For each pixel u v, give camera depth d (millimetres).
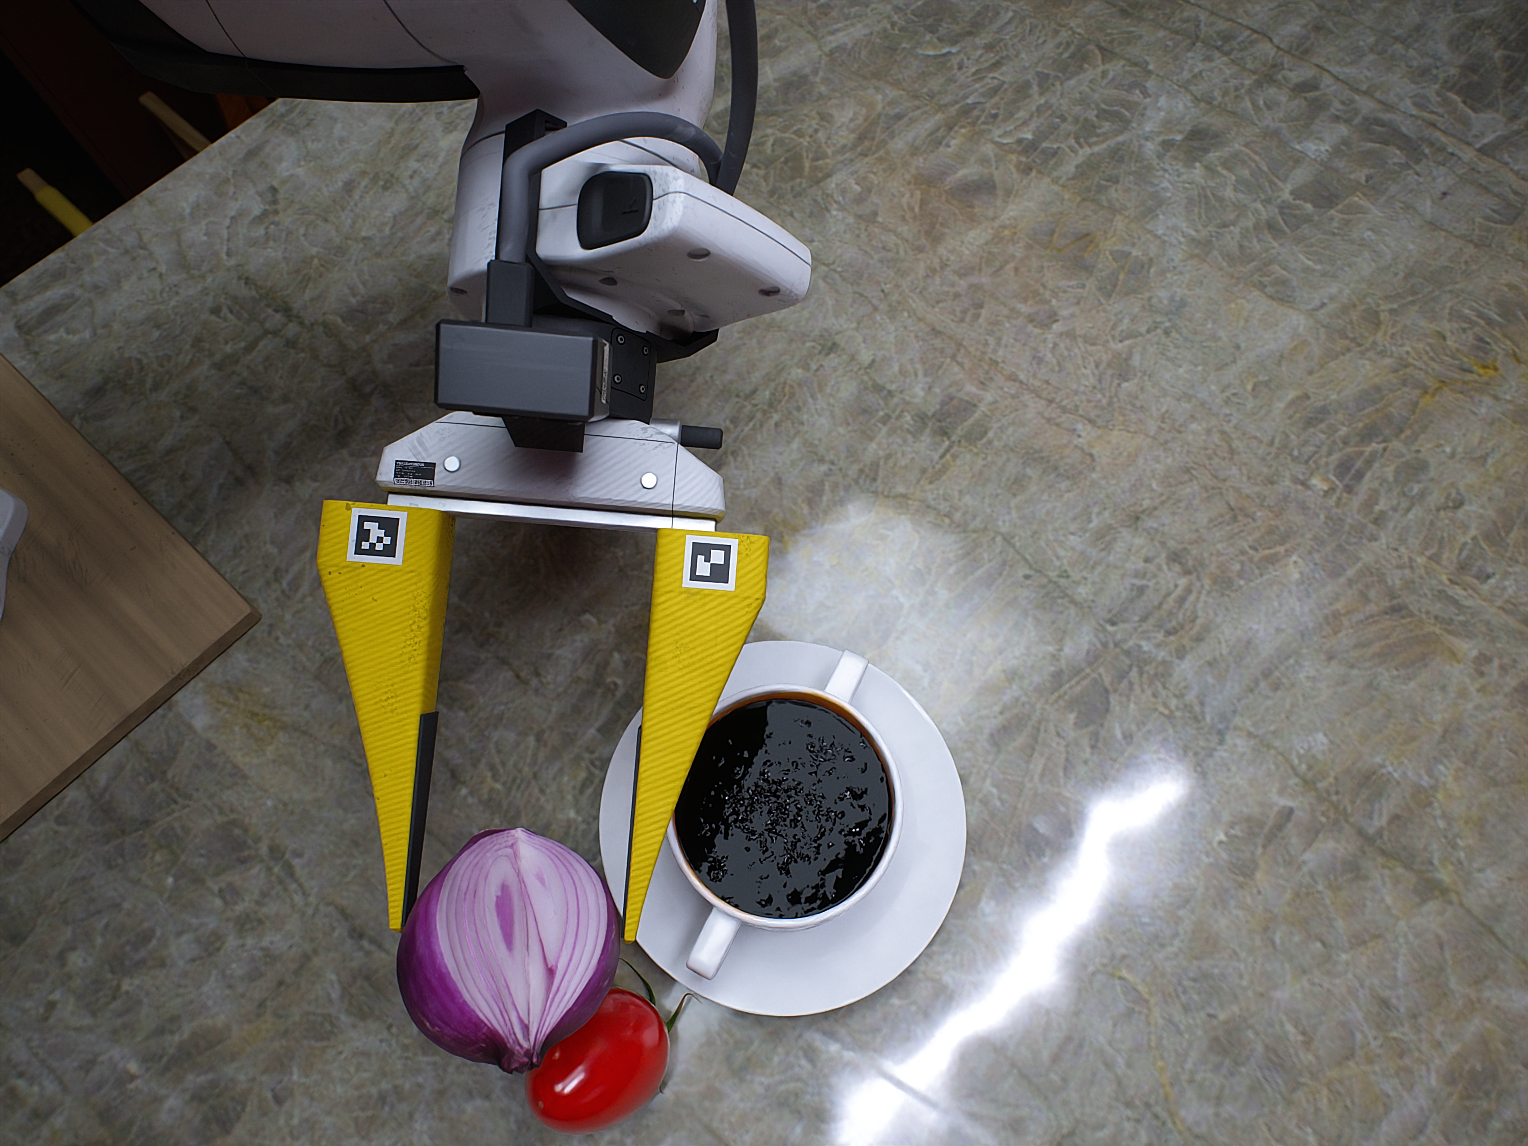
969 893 443
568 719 476
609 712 477
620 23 279
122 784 467
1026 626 492
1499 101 621
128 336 567
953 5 663
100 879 451
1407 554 504
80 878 451
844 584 502
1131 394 543
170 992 432
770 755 420
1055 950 433
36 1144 411
